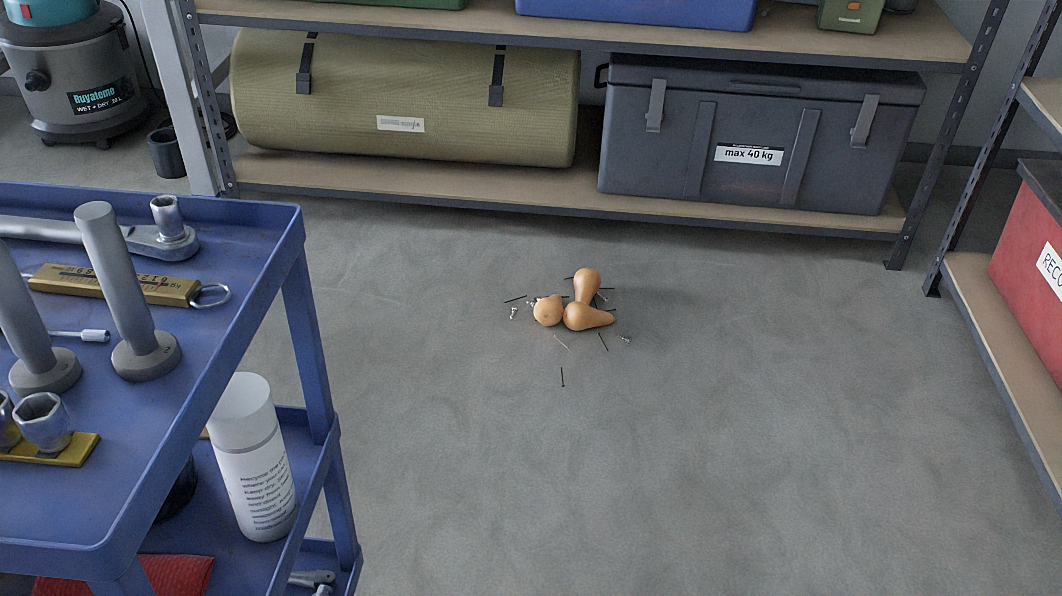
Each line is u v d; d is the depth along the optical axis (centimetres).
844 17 181.5
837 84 185.5
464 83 201.1
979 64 173.8
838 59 176.4
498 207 209.3
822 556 143.3
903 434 165.8
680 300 197.2
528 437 162.4
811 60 177.1
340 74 202.5
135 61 257.7
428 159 222.3
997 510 152.0
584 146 230.3
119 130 239.4
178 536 90.1
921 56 174.3
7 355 68.7
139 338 65.5
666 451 160.6
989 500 153.7
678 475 156.1
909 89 184.3
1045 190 164.4
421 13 185.9
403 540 143.4
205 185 222.6
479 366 177.7
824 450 162.0
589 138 234.0
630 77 190.1
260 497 84.7
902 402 172.8
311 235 213.9
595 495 152.0
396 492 151.3
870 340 187.8
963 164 251.1
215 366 64.3
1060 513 140.6
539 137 205.0
